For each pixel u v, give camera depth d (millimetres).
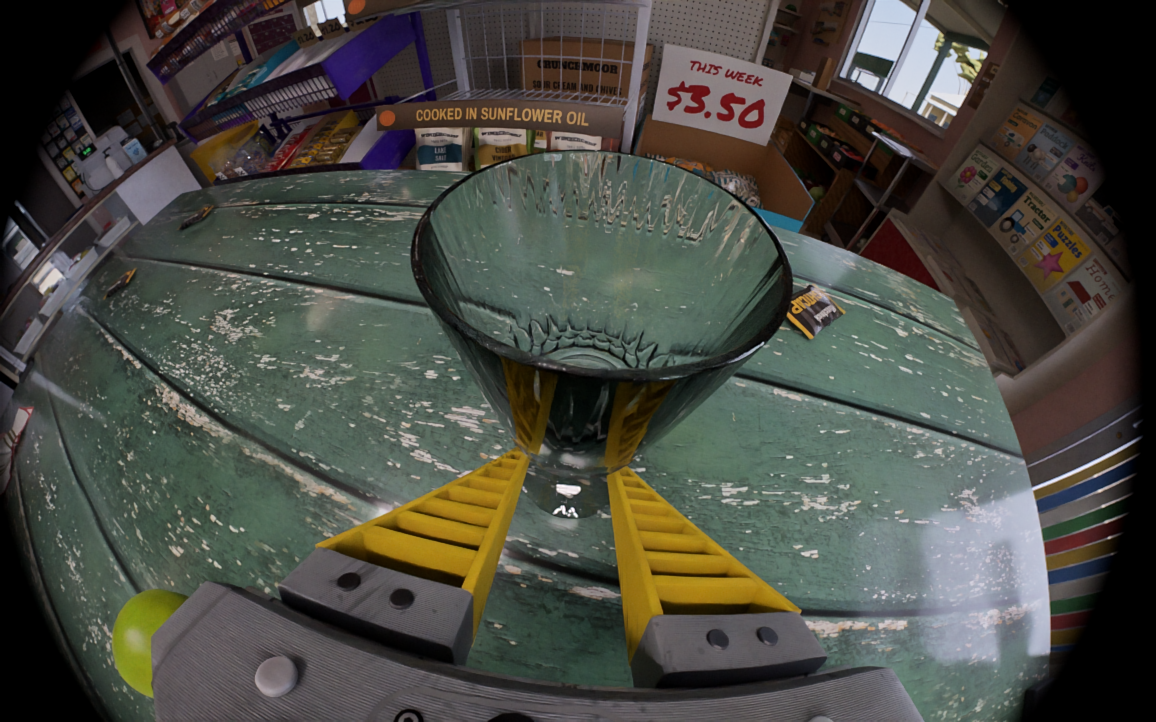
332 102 3436
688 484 181
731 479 183
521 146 706
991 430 197
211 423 187
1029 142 451
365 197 375
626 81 771
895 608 130
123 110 1670
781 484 180
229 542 143
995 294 844
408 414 202
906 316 280
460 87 799
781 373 228
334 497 168
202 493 157
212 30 315
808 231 1979
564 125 532
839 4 1689
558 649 133
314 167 663
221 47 1550
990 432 196
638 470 186
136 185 836
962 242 1035
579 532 166
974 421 204
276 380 212
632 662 54
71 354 218
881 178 1452
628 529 81
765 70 805
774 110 911
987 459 180
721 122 1021
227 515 152
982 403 216
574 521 169
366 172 427
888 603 132
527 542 162
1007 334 762
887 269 332
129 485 146
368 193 381
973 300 856
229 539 144
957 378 233
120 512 132
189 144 1159
